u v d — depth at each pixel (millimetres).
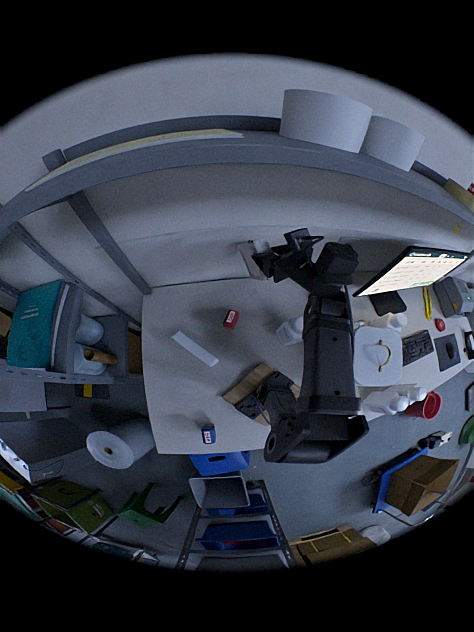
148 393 567
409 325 671
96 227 353
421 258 370
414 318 687
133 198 345
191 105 124
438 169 174
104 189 293
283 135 138
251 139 107
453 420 930
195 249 581
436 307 715
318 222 496
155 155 91
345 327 253
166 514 520
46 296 528
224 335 661
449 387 1149
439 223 418
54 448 597
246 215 459
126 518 368
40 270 495
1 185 125
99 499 622
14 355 421
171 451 472
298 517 639
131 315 1050
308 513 661
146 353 629
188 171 300
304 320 321
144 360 618
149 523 372
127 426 902
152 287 778
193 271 706
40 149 104
